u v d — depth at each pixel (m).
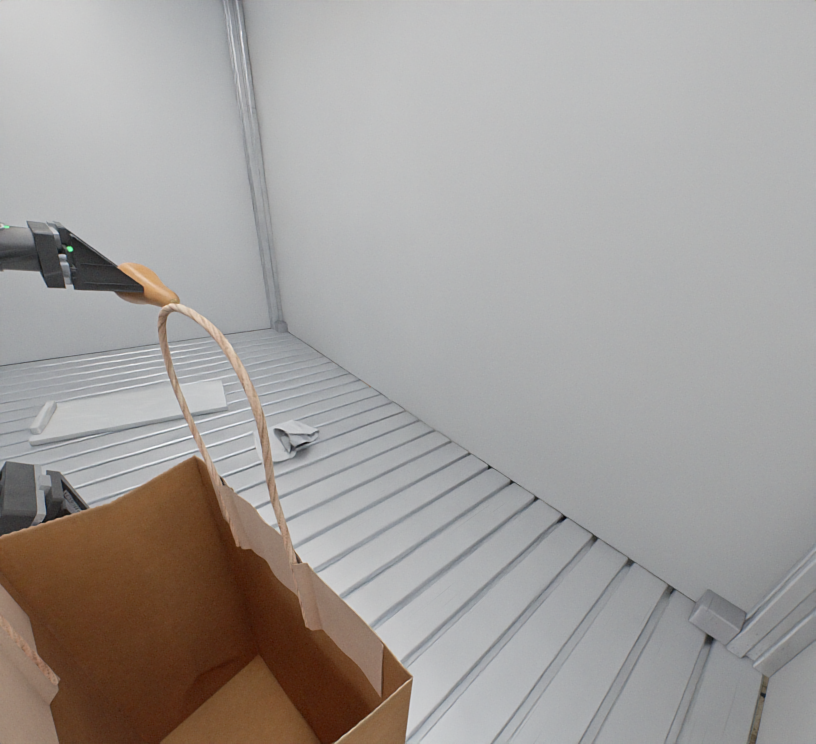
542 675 0.377
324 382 0.970
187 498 0.242
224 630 0.315
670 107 0.347
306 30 0.746
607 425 0.486
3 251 0.433
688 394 0.403
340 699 0.227
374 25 0.602
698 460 0.414
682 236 0.367
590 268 0.446
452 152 0.554
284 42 0.821
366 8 0.605
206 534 0.267
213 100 0.986
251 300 1.274
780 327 0.331
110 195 0.933
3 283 0.877
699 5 0.314
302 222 1.003
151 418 0.738
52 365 0.954
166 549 0.239
